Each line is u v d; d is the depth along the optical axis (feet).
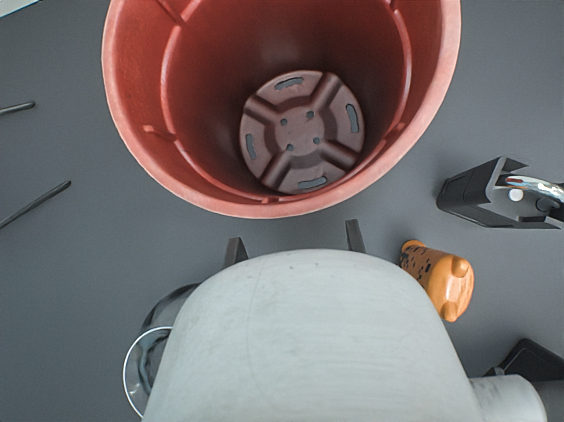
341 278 0.252
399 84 0.616
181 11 0.658
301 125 0.988
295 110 0.993
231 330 0.233
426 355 0.213
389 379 0.191
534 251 0.888
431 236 0.935
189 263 1.061
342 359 0.199
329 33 0.811
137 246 1.096
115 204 1.116
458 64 0.939
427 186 0.942
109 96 0.543
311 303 0.233
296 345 0.209
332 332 0.214
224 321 0.242
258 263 0.283
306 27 0.819
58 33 1.180
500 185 0.632
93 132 1.141
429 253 0.697
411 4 0.541
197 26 0.699
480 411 0.208
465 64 0.935
